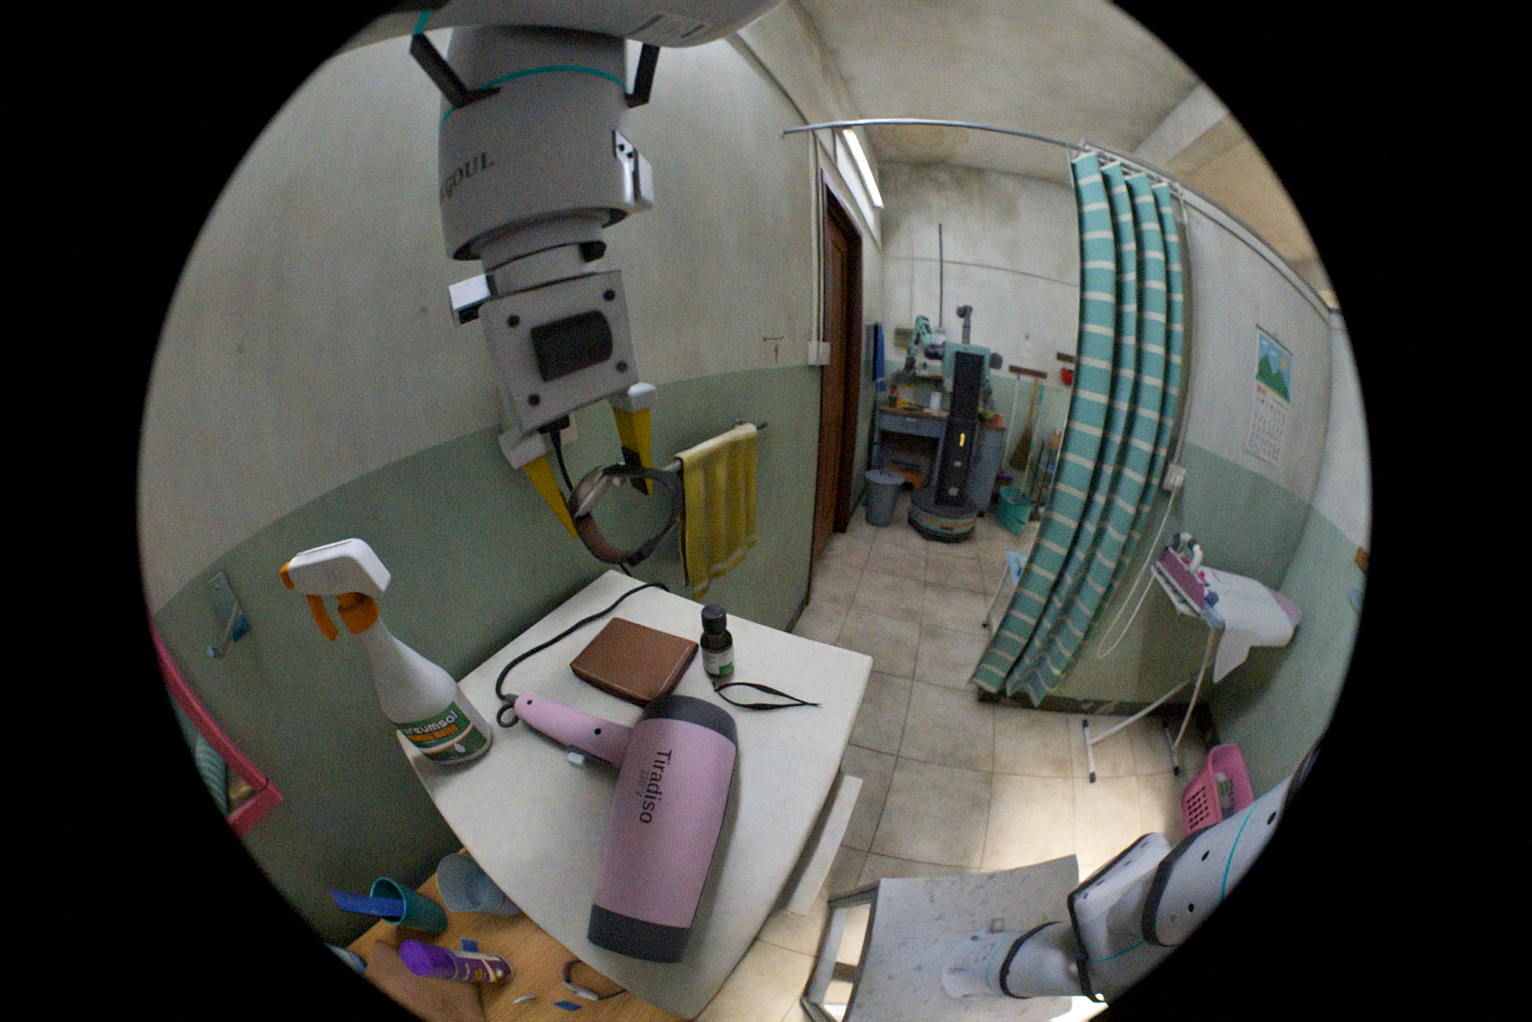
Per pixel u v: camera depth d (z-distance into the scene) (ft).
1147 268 1.253
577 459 1.435
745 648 1.206
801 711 0.956
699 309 1.973
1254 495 1.117
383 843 0.378
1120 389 1.885
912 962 0.555
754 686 1.032
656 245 1.506
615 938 0.240
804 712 0.952
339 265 0.345
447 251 0.292
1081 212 1.456
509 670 1.010
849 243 5.792
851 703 0.970
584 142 0.261
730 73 1.347
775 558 4.100
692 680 1.068
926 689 4.263
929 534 7.970
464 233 0.265
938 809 2.614
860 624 5.630
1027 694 3.496
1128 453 2.020
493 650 1.123
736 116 1.629
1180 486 1.725
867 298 6.988
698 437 2.263
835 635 5.430
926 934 0.706
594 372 0.539
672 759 0.592
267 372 0.240
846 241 5.795
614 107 0.260
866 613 5.872
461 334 0.828
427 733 0.545
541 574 1.339
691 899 0.362
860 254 5.843
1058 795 2.210
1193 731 1.680
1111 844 1.196
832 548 7.871
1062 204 5.150
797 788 0.722
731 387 2.513
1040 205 5.567
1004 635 3.201
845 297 6.222
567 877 0.428
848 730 0.885
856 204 5.088
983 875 0.947
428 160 0.412
